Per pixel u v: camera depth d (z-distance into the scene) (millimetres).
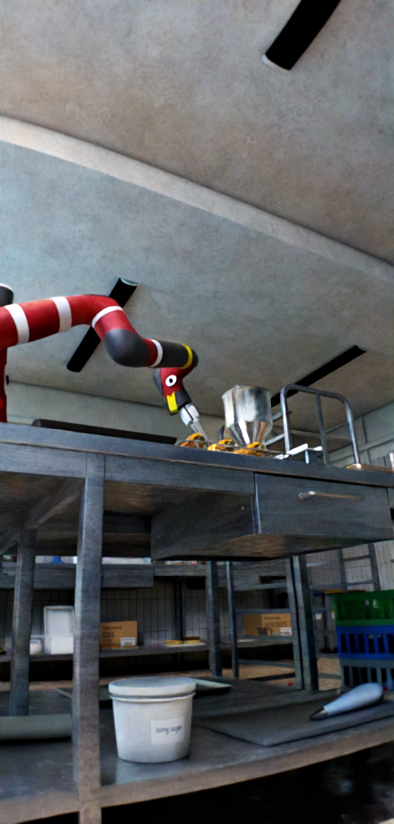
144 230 2854
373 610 1805
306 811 1097
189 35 1960
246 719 1341
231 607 2569
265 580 5625
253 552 1605
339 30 1938
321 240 3162
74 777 814
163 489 1337
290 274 3275
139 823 1072
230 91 2237
